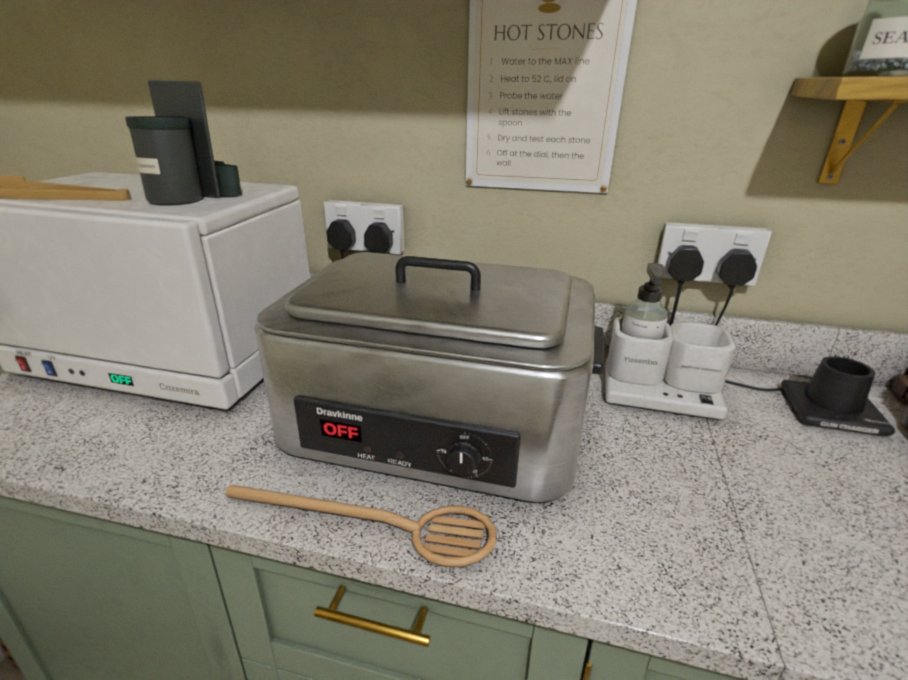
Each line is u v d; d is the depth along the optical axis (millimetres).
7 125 1071
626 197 822
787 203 769
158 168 674
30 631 882
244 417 745
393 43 811
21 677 1279
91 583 755
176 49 906
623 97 762
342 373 575
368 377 568
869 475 648
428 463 591
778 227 786
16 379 835
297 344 574
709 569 521
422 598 562
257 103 911
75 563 741
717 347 725
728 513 588
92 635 830
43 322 754
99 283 691
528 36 755
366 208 918
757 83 715
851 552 543
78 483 624
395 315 571
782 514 588
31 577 794
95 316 721
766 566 525
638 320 747
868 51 592
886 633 465
